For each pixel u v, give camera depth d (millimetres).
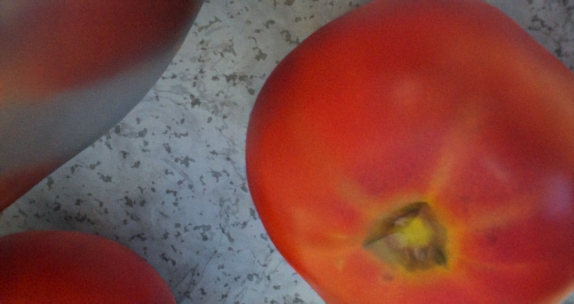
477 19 181
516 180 173
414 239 184
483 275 180
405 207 177
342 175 175
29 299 219
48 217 265
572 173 177
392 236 185
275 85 189
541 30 215
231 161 245
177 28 174
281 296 261
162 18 166
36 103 142
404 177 173
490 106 172
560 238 179
